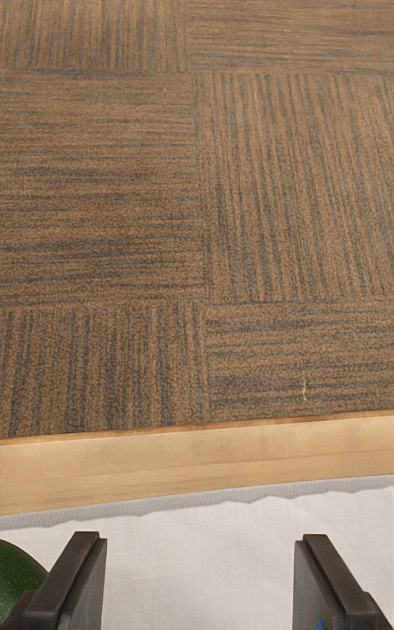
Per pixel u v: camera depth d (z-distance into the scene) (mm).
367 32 1493
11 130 1190
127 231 1107
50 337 985
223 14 1454
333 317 1074
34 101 1236
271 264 1113
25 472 210
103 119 1236
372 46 1469
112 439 219
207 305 1053
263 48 1412
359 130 1318
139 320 1021
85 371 964
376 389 1015
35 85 1258
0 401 923
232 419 957
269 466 221
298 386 999
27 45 1314
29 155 1165
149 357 990
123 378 967
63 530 200
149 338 1007
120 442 219
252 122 1287
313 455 226
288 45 1429
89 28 1367
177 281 1069
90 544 113
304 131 1294
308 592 109
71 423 920
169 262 1086
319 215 1185
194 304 1050
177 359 995
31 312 1003
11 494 205
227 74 1351
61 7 1390
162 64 1340
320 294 1094
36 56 1301
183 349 1005
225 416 957
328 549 115
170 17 1423
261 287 1085
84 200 1129
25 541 197
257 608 197
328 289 1102
